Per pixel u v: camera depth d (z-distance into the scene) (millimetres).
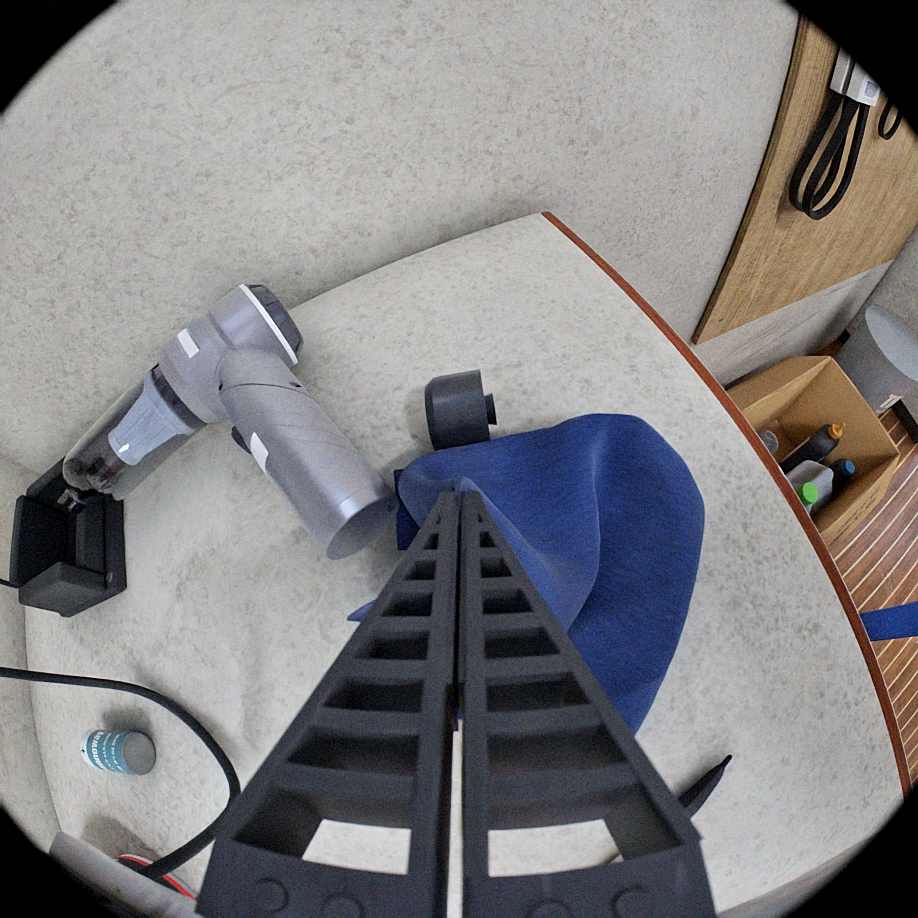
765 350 787
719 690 132
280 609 179
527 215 292
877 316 649
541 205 287
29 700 168
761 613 141
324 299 268
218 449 227
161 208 175
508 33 156
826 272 533
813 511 650
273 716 157
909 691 527
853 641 122
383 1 123
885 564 704
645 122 234
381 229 260
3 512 216
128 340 235
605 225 326
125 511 222
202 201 186
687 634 146
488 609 78
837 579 136
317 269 267
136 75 103
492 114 207
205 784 142
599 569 159
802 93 193
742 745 118
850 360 751
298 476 159
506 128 219
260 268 245
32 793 121
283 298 275
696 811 103
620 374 204
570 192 283
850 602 130
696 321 544
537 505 166
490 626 67
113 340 227
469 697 54
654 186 297
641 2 138
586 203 297
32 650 187
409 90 177
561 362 213
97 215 154
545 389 207
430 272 262
